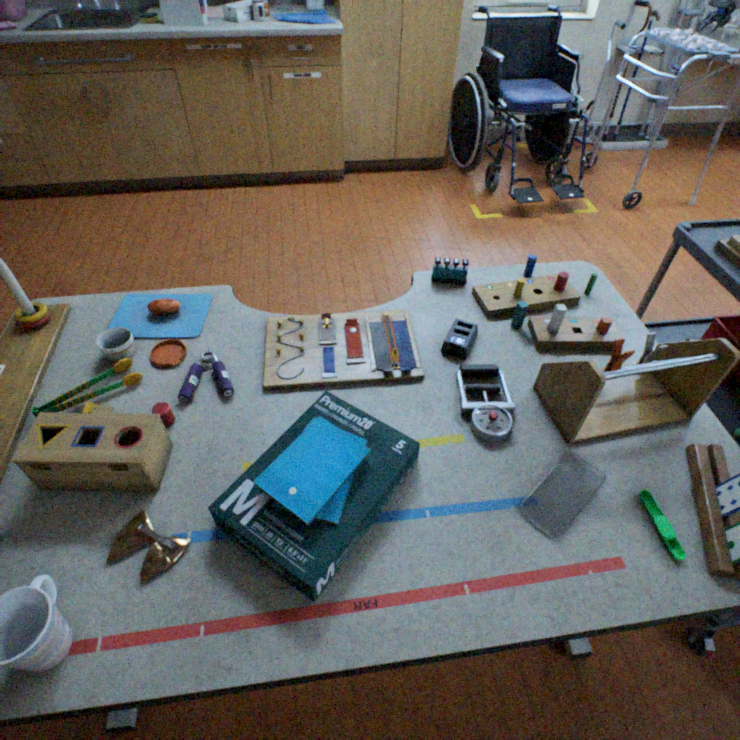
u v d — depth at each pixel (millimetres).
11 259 2609
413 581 752
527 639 698
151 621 705
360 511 765
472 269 1326
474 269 1326
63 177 2981
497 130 3752
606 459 912
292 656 678
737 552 757
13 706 629
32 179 2962
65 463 783
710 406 1332
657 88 3621
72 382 1020
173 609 717
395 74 2940
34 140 2809
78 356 1072
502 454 916
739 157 3717
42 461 779
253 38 2607
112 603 721
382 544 792
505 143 2921
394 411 982
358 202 3099
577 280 1301
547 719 1246
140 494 845
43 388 1007
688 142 3897
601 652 1355
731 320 1415
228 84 2748
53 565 757
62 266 2572
